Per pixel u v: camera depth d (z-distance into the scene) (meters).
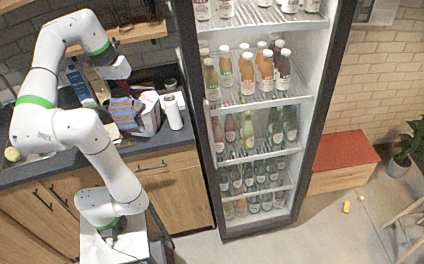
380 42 1.566
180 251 2.085
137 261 1.262
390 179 2.441
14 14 0.912
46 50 0.759
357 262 2.093
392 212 2.293
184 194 1.666
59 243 1.728
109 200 1.078
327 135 2.155
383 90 1.932
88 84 1.303
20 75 1.175
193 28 0.754
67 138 0.738
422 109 2.204
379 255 2.123
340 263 2.085
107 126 1.301
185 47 0.799
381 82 1.860
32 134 0.705
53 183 1.285
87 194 1.075
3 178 1.183
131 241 1.275
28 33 1.019
